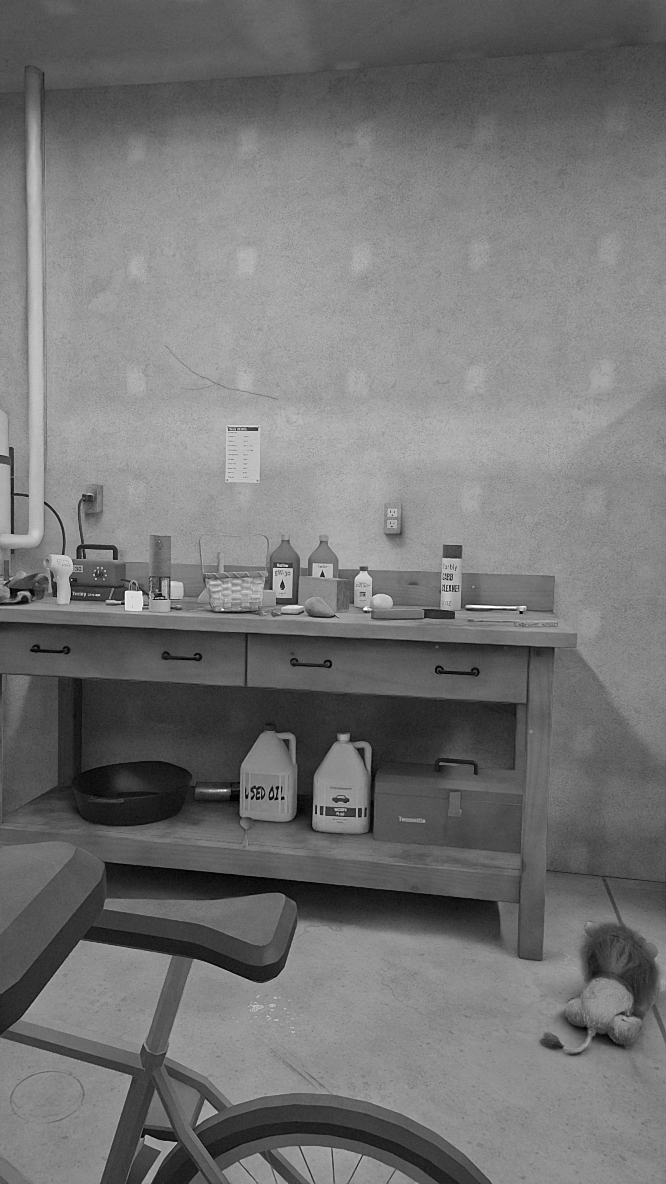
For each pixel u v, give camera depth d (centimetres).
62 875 40.2
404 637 213.8
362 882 226.8
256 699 290.9
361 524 280.3
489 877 220.5
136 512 294.3
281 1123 93.1
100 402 294.0
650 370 261.0
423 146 268.8
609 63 257.6
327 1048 178.2
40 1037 95.9
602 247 261.2
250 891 254.1
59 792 278.2
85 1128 153.5
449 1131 154.9
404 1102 162.2
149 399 290.7
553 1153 150.4
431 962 214.8
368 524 279.9
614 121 258.3
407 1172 93.2
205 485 289.1
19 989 34.6
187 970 92.1
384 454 277.4
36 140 277.7
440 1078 169.5
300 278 278.6
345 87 272.0
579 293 263.2
